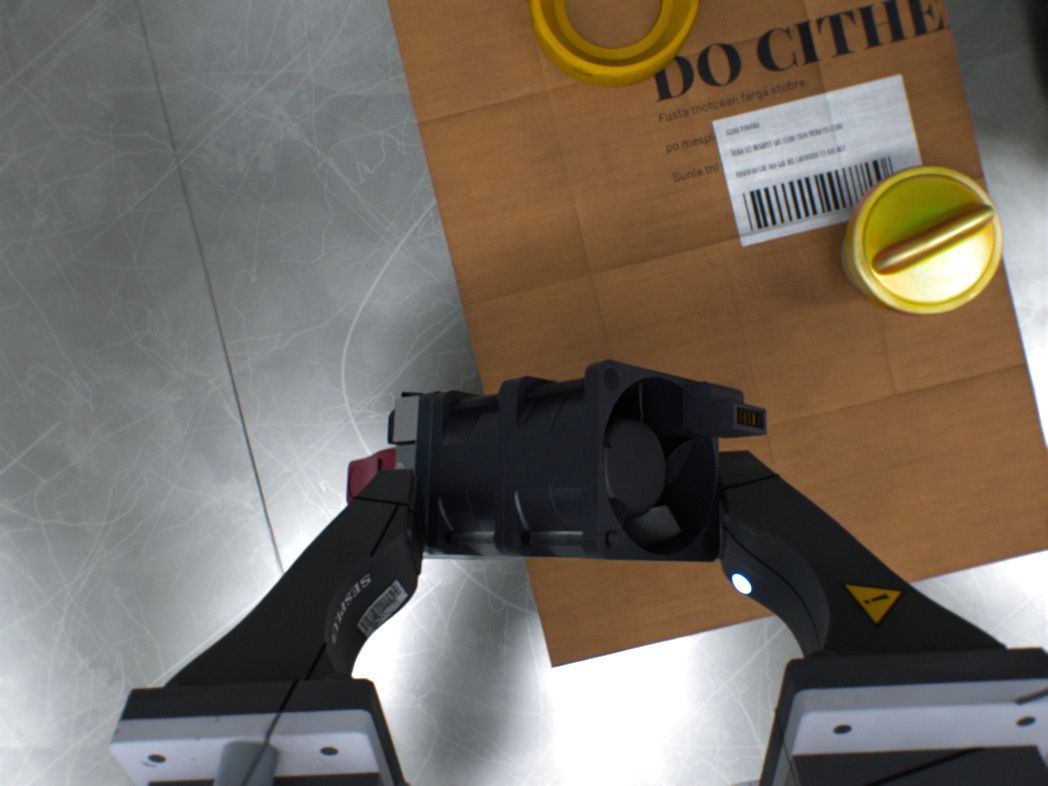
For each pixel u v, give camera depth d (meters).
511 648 0.347
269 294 0.345
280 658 0.162
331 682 0.146
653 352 0.339
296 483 0.347
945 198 0.296
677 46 0.323
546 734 0.348
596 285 0.339
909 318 0.337
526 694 0.347
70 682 0.350
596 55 0.331
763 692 0.346
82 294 0.346
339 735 0.139
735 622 0.342
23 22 0.343
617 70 0.323
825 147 0.336
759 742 0.347
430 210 0.343
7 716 0.351
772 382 0.339
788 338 0.338
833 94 0.335
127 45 0.343
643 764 0.348
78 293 0.346
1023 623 0.344
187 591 0.348
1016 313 0.340
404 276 0.344
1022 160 0.339
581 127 0.337
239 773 0.135
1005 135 0.339
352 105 0.342
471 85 0.337
